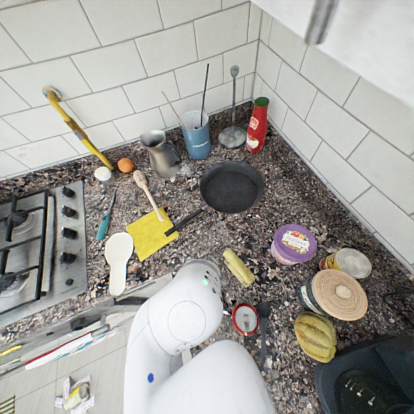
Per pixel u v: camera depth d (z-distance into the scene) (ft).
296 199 2.322
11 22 1.668
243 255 2.053
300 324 1.551
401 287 1.719
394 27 0.354
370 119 1.509
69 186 2.770
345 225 2.009
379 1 0.362
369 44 0.395
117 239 2.264
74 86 2.116
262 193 2.236
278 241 1.723
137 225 2.336
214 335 1.740
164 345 0.677
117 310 2.630
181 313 0.651
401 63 0.361
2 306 2.057
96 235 2.364
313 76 1.843
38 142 2.442
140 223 2.346
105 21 1.830
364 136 1.598
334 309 1.377
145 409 0.534
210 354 0.558
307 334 1.468
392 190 1.550
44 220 2.414
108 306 2.274
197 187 2.569
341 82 1.619
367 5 0.380
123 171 2.760
